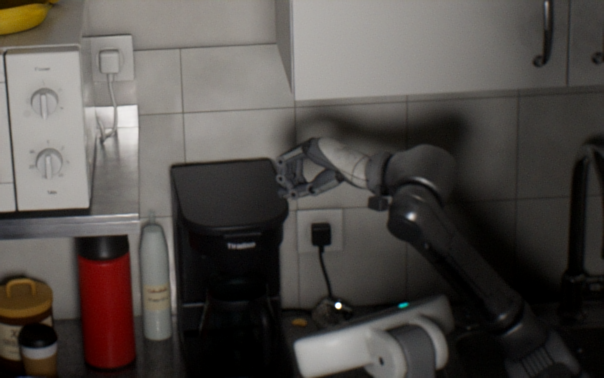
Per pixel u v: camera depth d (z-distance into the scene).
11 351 2.510
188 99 2.581
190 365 2.442
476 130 2.590
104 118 2.588
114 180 2.361
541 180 2.615
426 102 2.577
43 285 2.564
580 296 2.578
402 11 2.225
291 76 2.286
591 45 2.236
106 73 2.536
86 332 2.500
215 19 2.548
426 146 2.087
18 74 2.168
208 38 2.558
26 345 2.423
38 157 2.186
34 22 2.269
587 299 2.650
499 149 2.599
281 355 2.455
